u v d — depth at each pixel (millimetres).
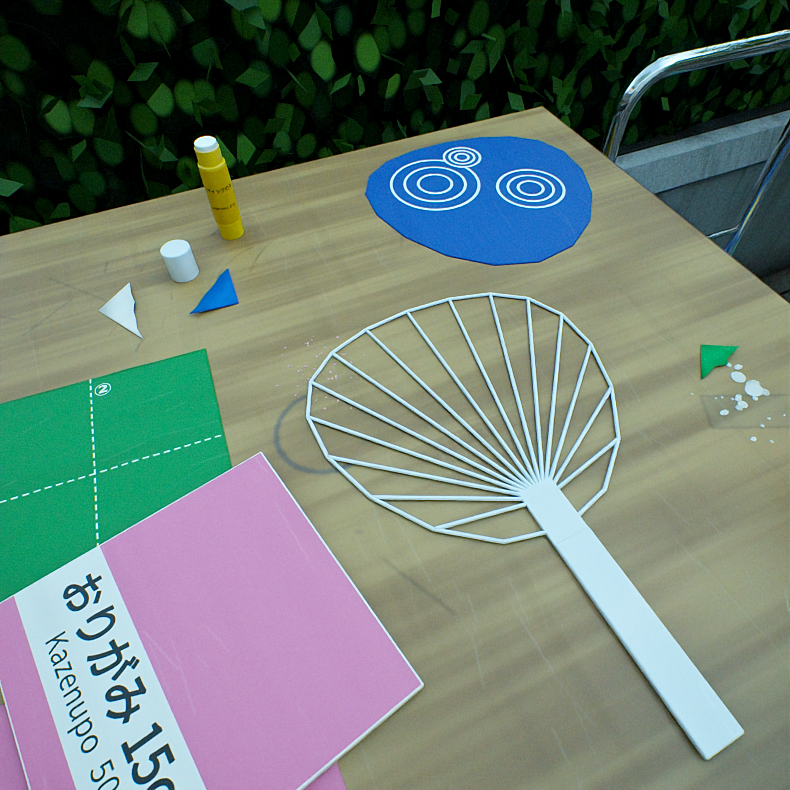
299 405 350
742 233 910
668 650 257
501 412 343
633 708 247
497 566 286
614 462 323
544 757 236
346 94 715
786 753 235
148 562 282
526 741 239
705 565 285
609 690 251
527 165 514
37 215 690
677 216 466
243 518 297
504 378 362
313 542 288
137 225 467
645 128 980
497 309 401
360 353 377
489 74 786
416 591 279
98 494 313
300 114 716
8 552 293
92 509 308
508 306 403
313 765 229
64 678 250
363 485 316
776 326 388
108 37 580
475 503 308
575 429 337
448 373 365
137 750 233
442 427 336
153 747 233
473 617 271
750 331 385
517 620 270
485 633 267
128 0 557
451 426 340
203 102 642
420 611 273
